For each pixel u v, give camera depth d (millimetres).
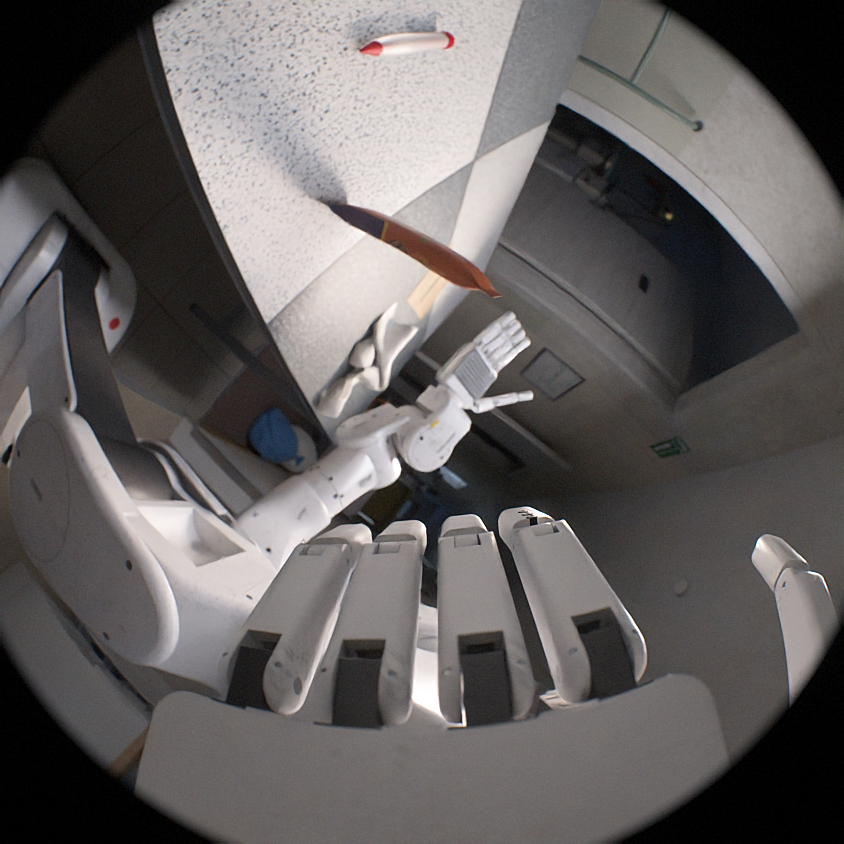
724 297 2464
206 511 348
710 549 1313
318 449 3479
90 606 148
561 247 1813
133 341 953
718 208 690
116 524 171
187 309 1127
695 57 308
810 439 879
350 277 476
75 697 441
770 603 708
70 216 281
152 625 155
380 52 169
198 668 185
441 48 206
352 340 651
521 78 375
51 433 175
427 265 294
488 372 595
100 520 167
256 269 298
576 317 1715
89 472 177
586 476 2987
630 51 447
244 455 2073
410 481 4489
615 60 512
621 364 1675
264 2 78
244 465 1774
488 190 683
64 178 351
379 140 295
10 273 219
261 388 2090
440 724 184
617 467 2492
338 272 438
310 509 440
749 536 1079
